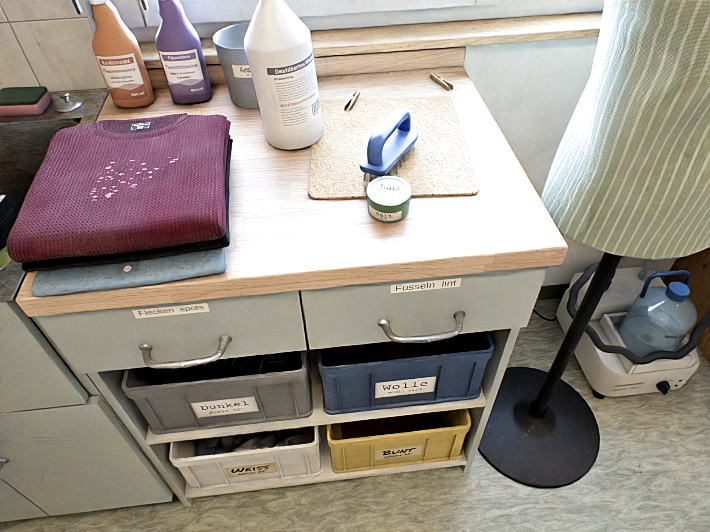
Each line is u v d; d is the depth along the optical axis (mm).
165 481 1243
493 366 1060
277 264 739
